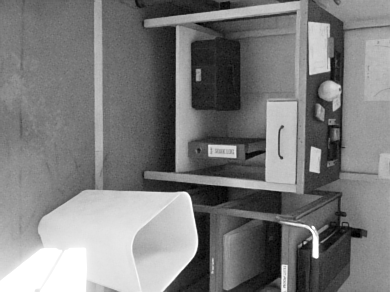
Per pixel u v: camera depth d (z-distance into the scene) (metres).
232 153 2.285
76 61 1.997
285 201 2.665
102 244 1.649
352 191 2.472
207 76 2.357
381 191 2.398
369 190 2.428
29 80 1.796
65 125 1.960
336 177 2.387
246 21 2.728
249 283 2.311
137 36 2.337
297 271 1.931
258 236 2.321
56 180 1.930
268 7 2.016
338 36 2.312
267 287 2.663
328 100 2.050
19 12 1.746
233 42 2.460
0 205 1.710
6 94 1.713
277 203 2.585
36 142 1.836
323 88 2.028
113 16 2.182
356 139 2.402
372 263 2.440
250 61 2.728
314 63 1.995
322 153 2.163
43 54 1.848
